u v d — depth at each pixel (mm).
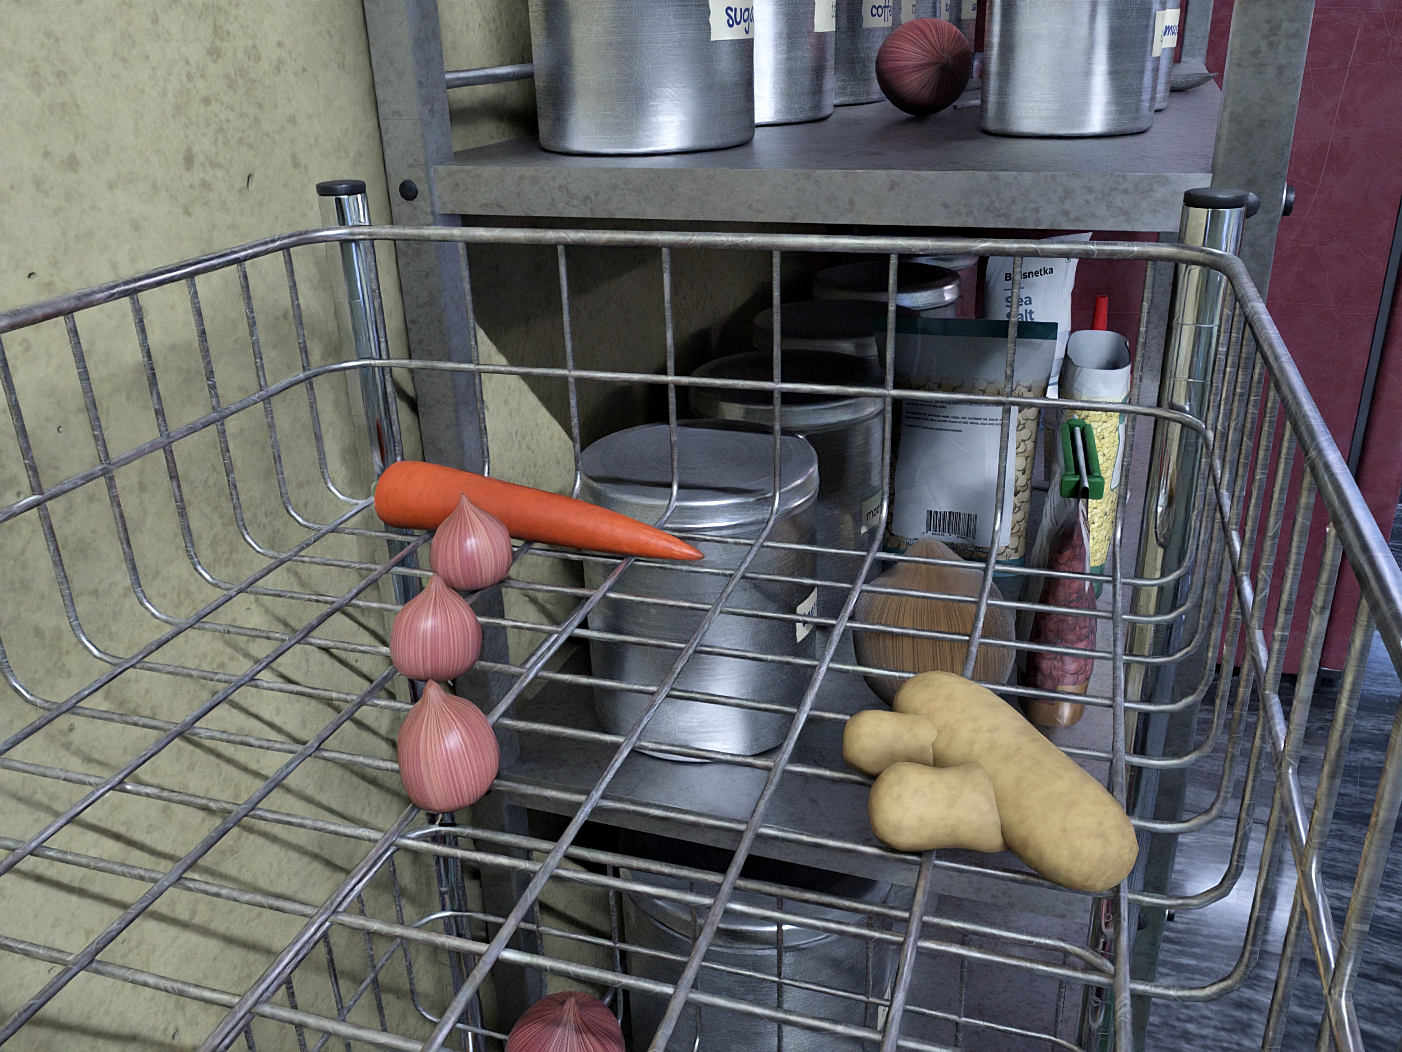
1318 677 1552
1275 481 236
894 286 399
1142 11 544
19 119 374
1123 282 1429
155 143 427
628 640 365
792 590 661
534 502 416
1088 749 303
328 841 574
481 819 697
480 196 542
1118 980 227
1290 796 196
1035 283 1136
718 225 1014
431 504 423
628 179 515
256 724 514
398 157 545
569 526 411
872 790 266
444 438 599
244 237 475
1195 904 249
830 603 824
